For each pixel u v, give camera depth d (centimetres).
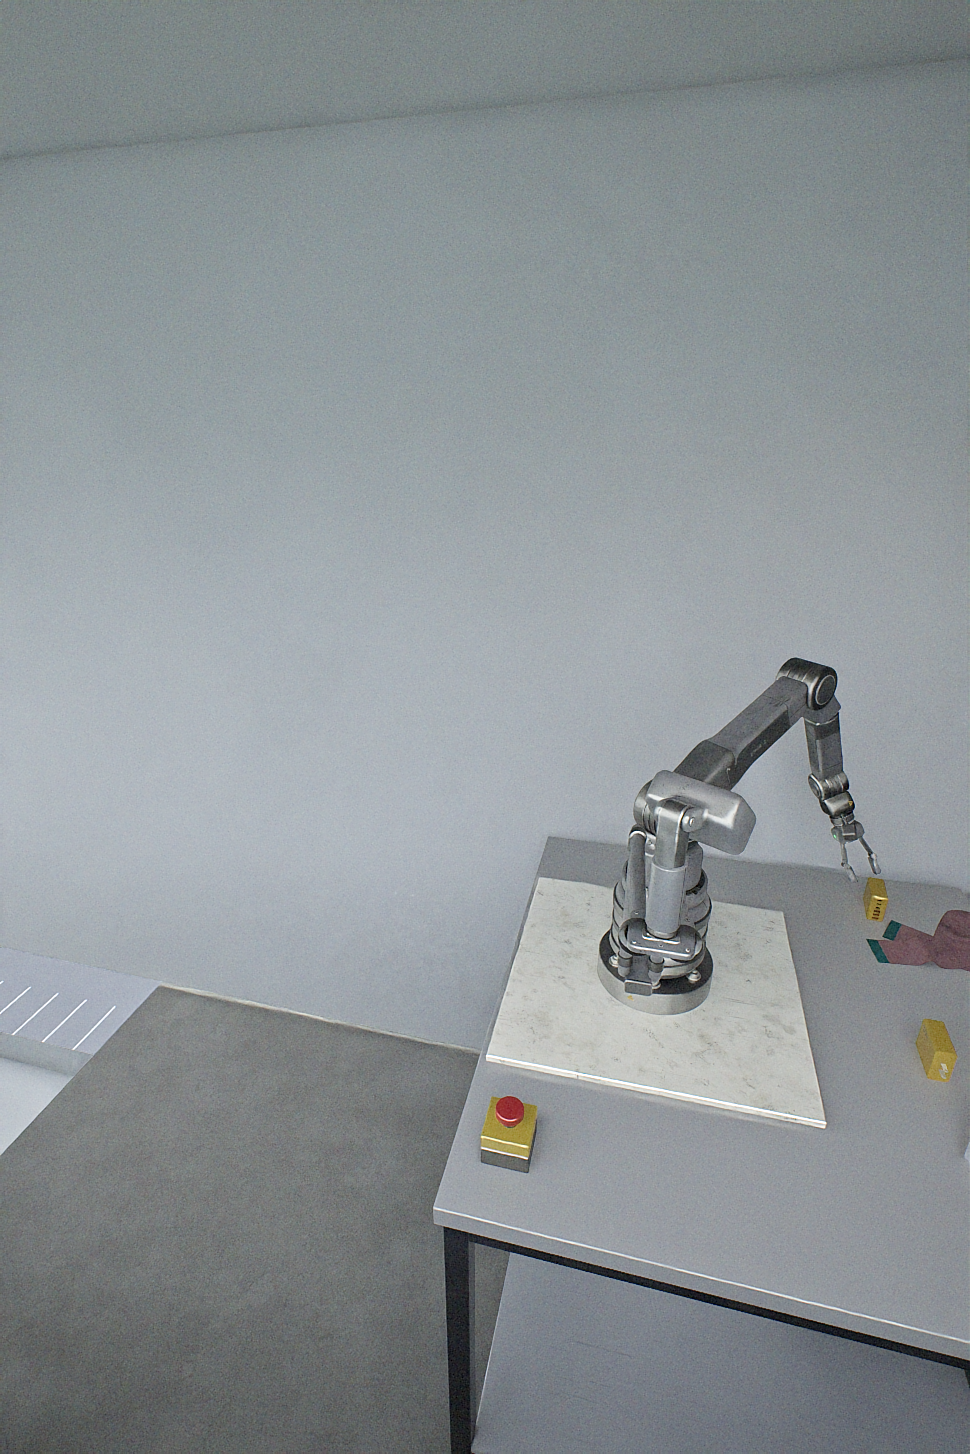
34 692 216.7
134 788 221.1
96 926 250.6
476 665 176.2
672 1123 108.7
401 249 145.7
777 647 156.4
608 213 134.5
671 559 155.1
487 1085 114.9
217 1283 166.5
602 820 183.5
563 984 133.1
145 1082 216.4
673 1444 121.7
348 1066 221.5
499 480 158.1
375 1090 213.7
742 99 123.5
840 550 146.0
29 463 187.0
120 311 165.5
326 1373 150.9
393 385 156.2
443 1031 226.6
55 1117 205.7
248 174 147.7
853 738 159.6
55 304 168.9
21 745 226.5
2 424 184.7
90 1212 181.3
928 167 120.7
